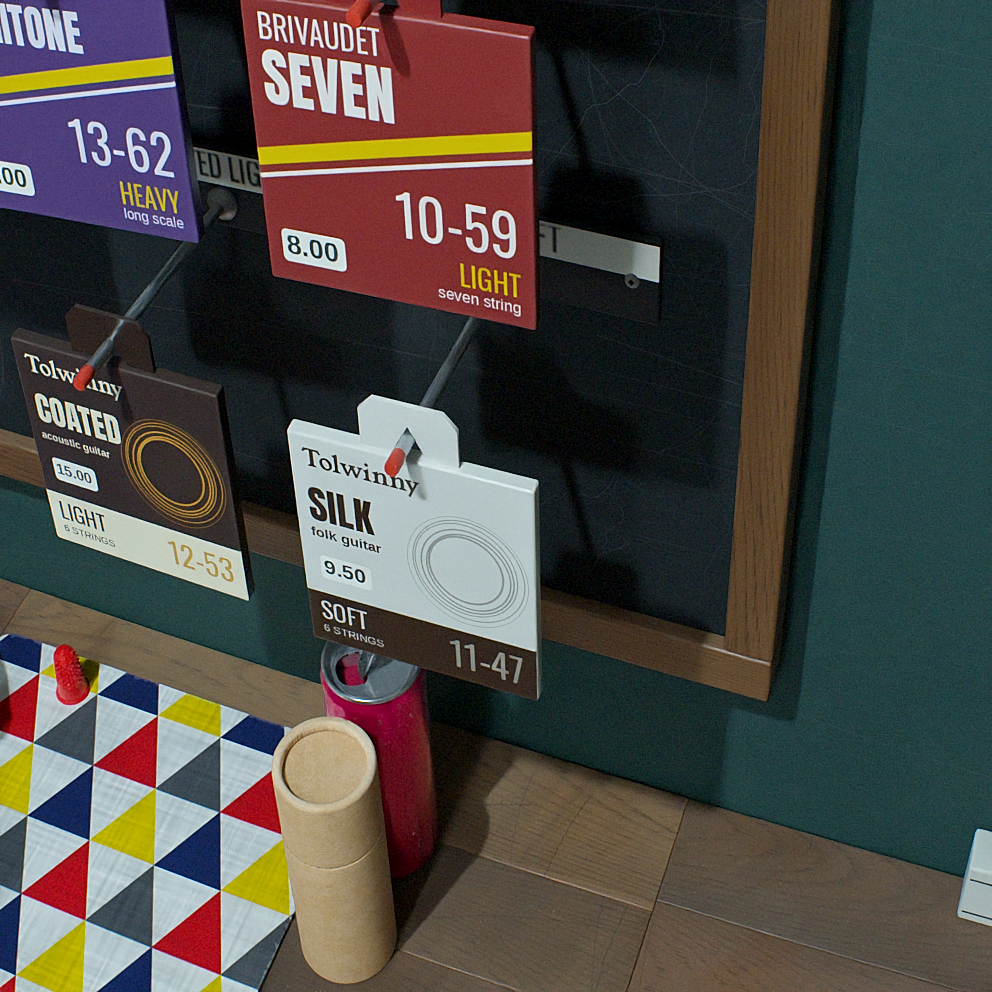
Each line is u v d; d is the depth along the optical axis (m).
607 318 0.761
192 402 0.718
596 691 0.940
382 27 0.572
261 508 0.920
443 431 0.667
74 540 0.808
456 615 0.722
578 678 0.939
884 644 0.840
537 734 0.980
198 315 0.856
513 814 0.957
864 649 0.847
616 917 0.910
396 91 0.585
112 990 0.886
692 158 0.697
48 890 0.928
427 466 0.678
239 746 0.992
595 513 0.832
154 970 0.893
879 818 0.915
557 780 0.972
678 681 0.911
